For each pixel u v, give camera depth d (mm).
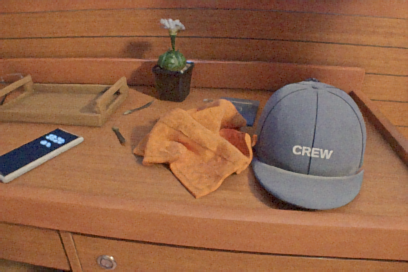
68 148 507
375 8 653
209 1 695
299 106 419
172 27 618
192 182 425
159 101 697
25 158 464
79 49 787
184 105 676
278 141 426
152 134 482
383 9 651
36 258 448
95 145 522
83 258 431
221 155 454
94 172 452
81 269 445
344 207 382
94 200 369
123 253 413
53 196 373
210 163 458
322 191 378
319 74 720
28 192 379
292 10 680
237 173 443
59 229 388
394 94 737
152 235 369
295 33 704
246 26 712
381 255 342
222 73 750
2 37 796
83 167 463
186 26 729
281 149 424
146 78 780
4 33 790
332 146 398
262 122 463
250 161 468
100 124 582
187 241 367
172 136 481
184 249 393
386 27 669
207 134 469
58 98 704
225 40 733
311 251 351
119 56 784
